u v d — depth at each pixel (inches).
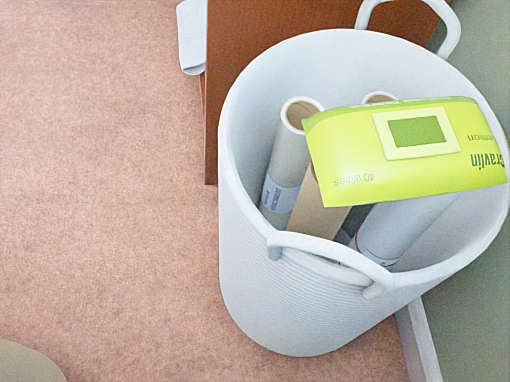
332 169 16.14
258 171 30.07
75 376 31.32
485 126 17.20
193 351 32.60
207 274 34.91
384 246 23.02
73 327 32.58
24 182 36.68
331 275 17.82
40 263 34.20
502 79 22.69
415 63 23.20
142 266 34.74
